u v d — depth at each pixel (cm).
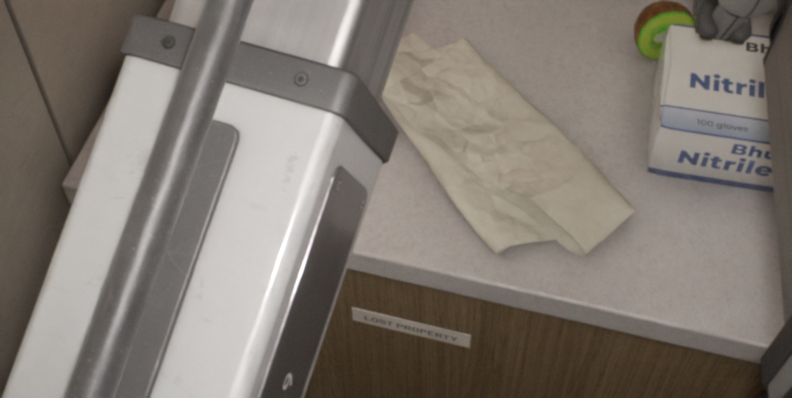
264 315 38.1
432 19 108.1
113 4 108.4
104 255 39.3
